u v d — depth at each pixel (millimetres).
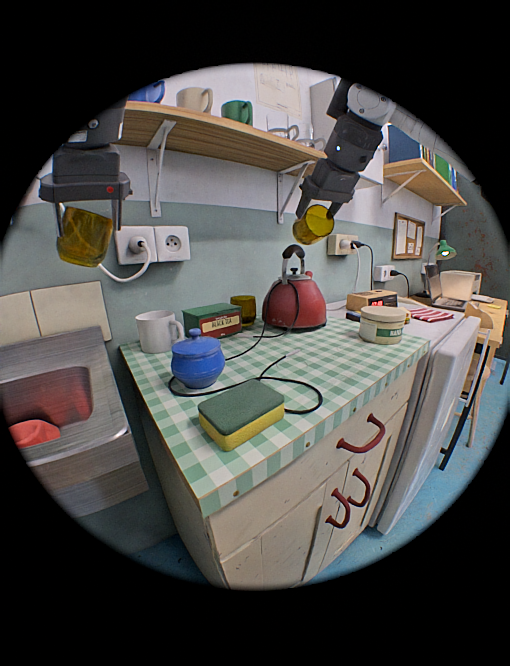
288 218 813
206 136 475
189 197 594
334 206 506
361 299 846
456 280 1486
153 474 715
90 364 433
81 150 218
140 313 590
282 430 276
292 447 260
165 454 367
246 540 286
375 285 1312
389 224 1272
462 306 1216
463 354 588
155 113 360
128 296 563
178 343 369
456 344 554
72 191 250
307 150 582
